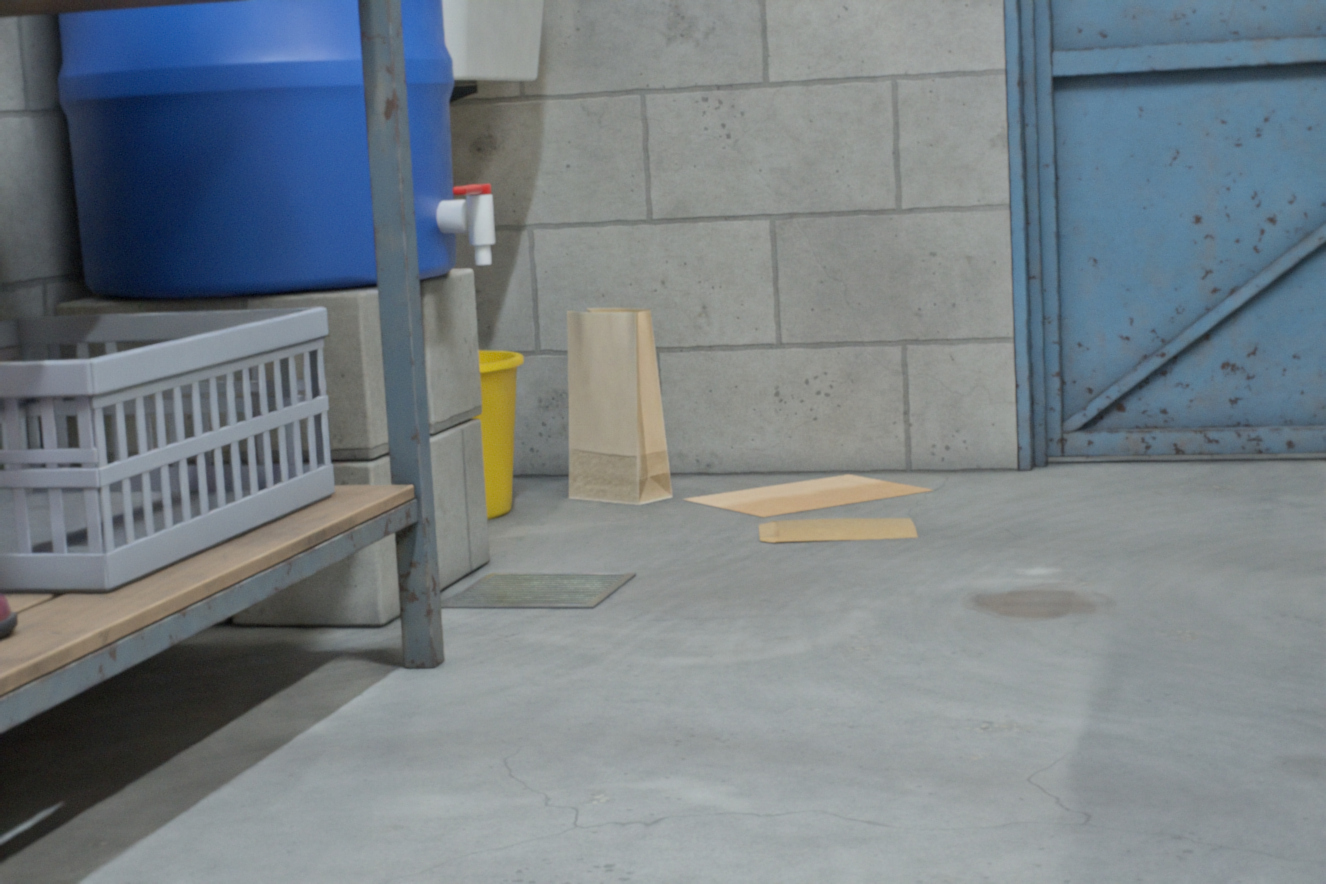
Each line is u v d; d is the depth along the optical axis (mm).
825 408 3701
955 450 3659
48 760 2199
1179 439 3637
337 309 2680
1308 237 3554
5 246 2798
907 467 3682
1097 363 3683
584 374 3559
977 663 2390
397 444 2465
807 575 2898
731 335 3722
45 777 2139
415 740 2201
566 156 3747
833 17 3607
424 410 2476
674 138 3698
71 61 2752
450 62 2863
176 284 2695
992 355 3622
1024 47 3585
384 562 2719
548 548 3182
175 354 2048
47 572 1946
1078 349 3687
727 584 2868
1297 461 3594
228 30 2638
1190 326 3627
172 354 2043
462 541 2985
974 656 2421
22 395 1923
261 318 2398
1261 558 2855
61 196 2932
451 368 2964
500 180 3781
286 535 2184
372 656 2571
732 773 2033
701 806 1939
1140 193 3628
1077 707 2194
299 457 2324
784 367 3708
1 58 2797
